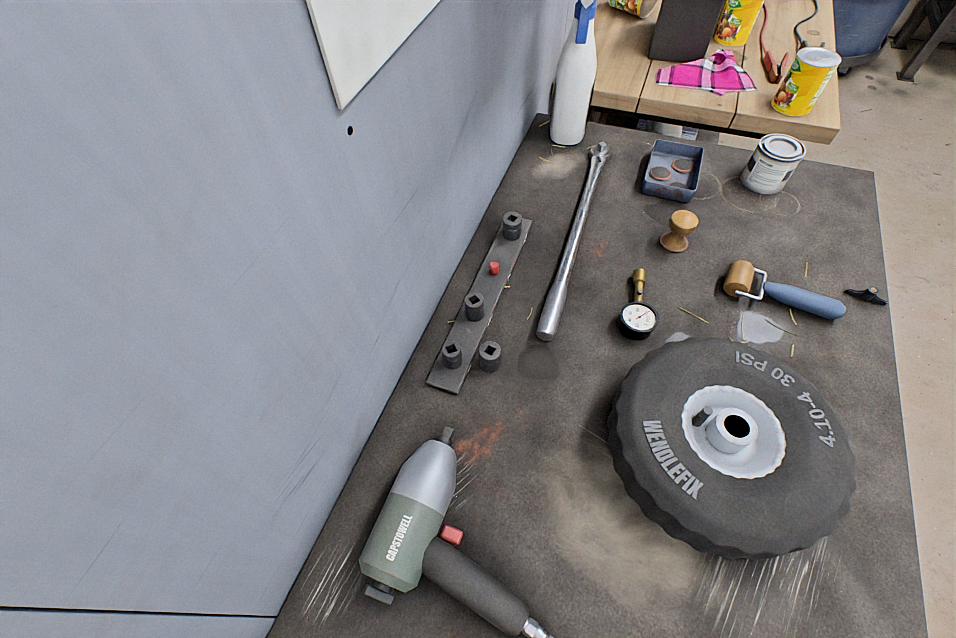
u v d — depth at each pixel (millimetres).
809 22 1160
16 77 176
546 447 601
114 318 240
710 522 468
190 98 244
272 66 290
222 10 247
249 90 279
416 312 660
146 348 263
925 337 1619
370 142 420
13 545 224
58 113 192
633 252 775
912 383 1529
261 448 396
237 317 324
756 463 518
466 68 579
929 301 1699
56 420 227
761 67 1060
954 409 1474
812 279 727
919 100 2360
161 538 316
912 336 1624
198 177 263
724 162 887
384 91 418
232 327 322
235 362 335
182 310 278
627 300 722
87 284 222
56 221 202
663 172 869
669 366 563
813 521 462
